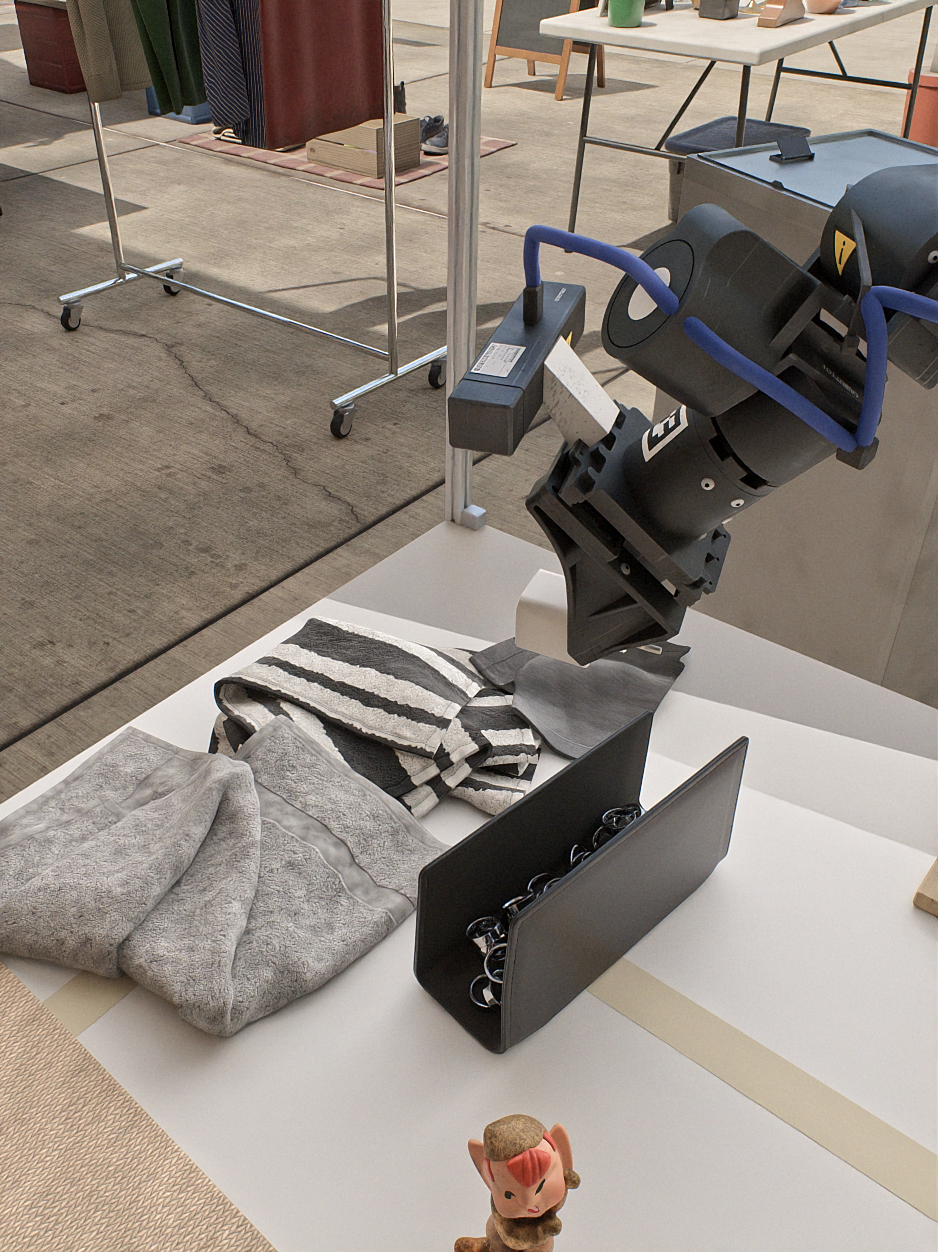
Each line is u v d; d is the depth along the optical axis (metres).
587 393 0.548
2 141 5.214
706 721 0.933
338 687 0.888
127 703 2.084
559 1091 0.669
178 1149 0.636
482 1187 0.623
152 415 3.026
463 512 1.164
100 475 2.762
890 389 1.528
